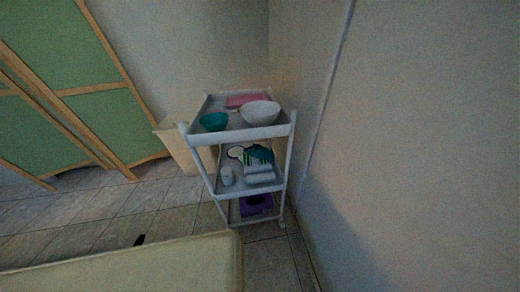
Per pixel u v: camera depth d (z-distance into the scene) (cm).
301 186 67.4
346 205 37.5
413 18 18.9
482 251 15.4
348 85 31.8
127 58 97.1
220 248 27.5
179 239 29.7
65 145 113.9
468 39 14.6
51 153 110.8
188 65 105.5
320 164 48.8
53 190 120.0
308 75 49.8
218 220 94.6
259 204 78.8
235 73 114.4
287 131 40.3
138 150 118.9
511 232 13.5
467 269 16.7
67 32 72.9
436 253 19.4
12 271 26.2
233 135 38.1
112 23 85.5
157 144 127.2
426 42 17.9
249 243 82.7
